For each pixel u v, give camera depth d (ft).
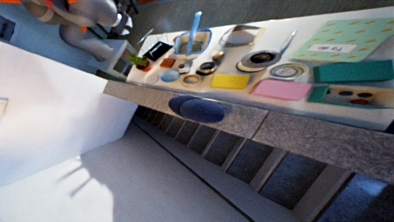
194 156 5.956
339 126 1.068
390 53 1.080
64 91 2.232
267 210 3.362
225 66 1.790
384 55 1.095
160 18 5.290
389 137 0.935
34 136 2.162
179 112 1.853
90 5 1.157
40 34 4.158
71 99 2.442
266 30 1.596
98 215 2.071
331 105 1.208
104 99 3.343
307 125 1.168
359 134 1.008
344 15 1.260
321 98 1.165
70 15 1.249
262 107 1.488
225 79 1.631
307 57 1.333
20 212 1.823
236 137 5.421
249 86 1.593
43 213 1.888
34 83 1.774
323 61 1.284
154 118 10.798
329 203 3.056
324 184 3.276
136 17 6.203
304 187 3.584
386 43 1.099
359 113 1.114
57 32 4.535
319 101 1.187
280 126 1.265
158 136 7.767
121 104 4.295
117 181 2.966
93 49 2.936
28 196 2.079
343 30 1.228
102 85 3.007
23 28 3.756
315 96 1.231
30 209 1.896
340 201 2.961
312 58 1.311
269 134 1.300
